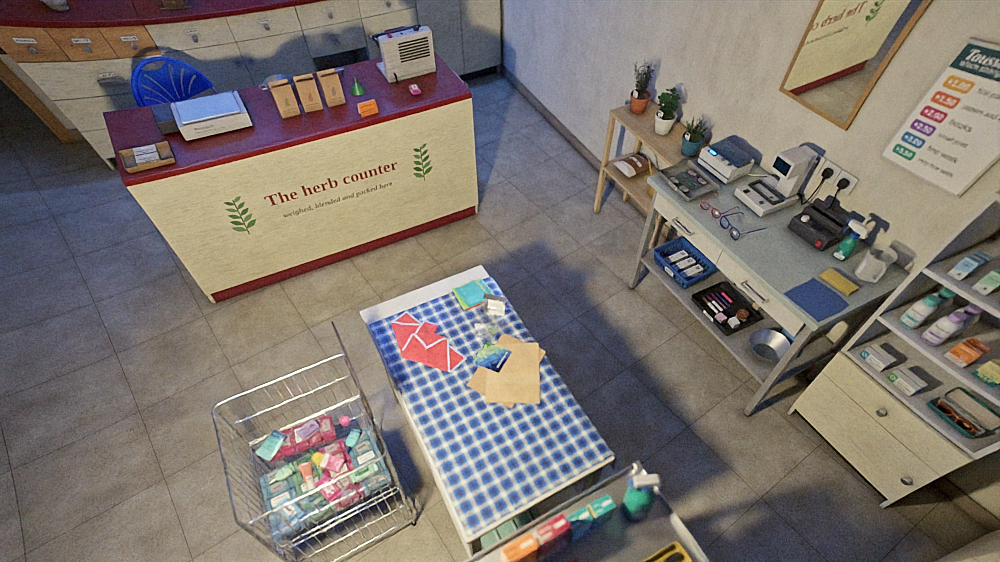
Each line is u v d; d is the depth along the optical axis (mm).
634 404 2953
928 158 2174
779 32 2510
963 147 2079
